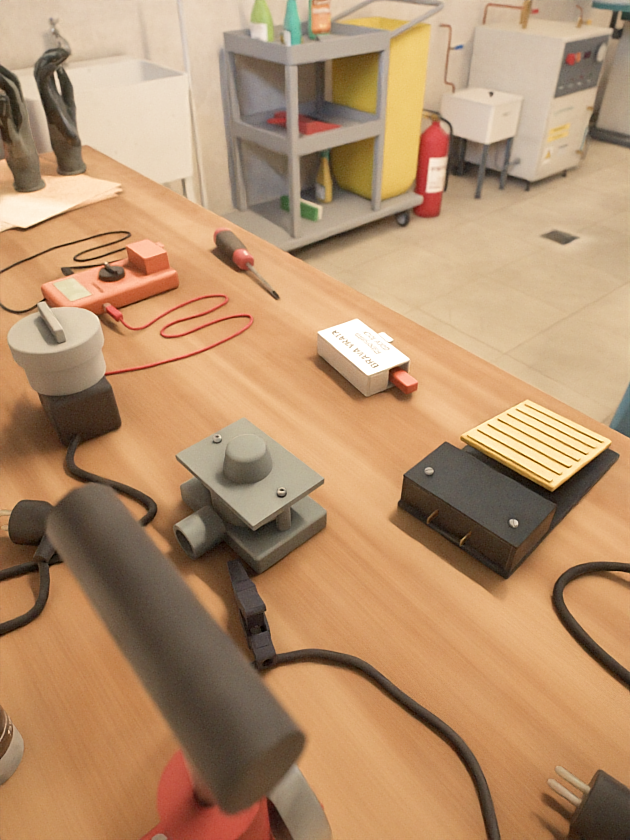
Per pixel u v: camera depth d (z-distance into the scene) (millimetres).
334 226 2845
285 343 736
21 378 686
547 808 356
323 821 252
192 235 980
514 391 661
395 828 349
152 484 559
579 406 2069
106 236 980
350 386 670
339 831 348
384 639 439
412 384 643
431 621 450
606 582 474
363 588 472
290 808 247
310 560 492
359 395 657
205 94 2682
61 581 479
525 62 3282
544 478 496
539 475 498
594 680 415
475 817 353
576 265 2872
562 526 517
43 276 875
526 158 3506
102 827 351
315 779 369
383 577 479
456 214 3354
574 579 477
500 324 2476
